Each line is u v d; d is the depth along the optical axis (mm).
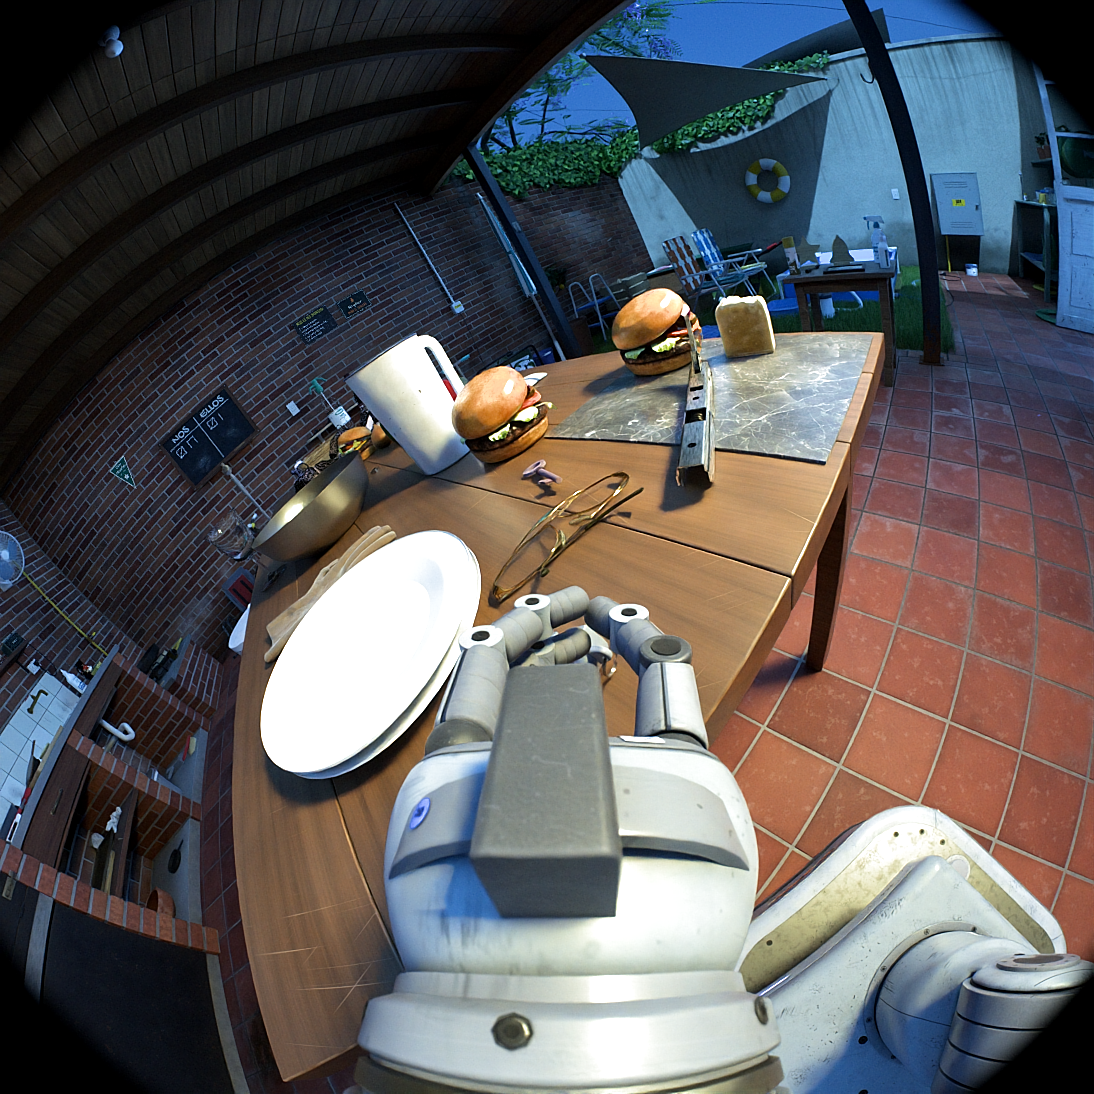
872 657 700
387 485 677
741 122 2370
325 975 104
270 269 2207
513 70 1312
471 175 2860
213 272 1805
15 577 1059
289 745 213
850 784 548
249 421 2522
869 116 1441
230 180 1138
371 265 2744
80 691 1184
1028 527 594
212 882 908
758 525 216
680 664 107
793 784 613
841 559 519
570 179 3586
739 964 291
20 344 630
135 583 2126
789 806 585
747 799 640
